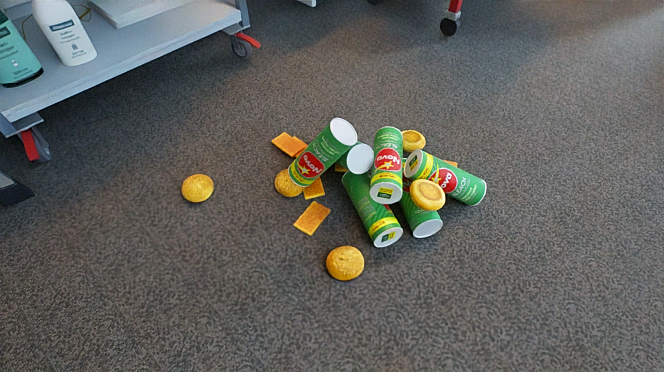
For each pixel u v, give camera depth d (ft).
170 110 3.420
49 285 2.316
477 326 2.211
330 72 3.854
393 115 3.434
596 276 2.434
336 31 4.400
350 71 3.873
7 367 2.013
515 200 2.828
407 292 2.340
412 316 2.243
